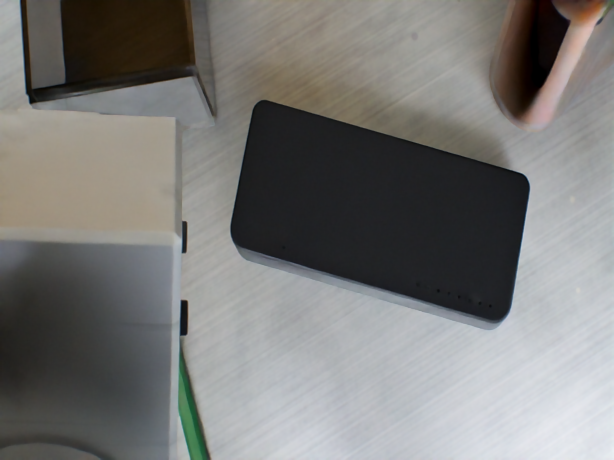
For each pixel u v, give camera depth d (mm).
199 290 608
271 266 604
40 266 244
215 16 628
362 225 586
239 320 606
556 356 603
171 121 286
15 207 248
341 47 625
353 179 589
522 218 586
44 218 246
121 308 250
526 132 619
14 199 251
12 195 252
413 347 604
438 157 591
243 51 625
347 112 621
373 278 582
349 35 626
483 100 622
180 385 595
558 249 611
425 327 605
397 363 603
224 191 615
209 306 607
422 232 586
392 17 628
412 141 619
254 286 608
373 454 597
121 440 261
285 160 590
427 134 619
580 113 621
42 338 250
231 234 586
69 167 264
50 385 254
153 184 262
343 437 598
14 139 271
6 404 254
